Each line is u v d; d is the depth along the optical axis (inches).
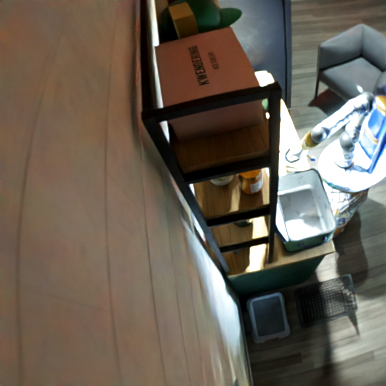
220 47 25.82
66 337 7.59
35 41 8.62
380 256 85.68
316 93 112.44
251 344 83.88
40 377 5.87
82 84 12.51
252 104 24.39
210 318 33.55
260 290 85.20
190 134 26.61
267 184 36.41
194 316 25.45
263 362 80.76
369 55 92.78
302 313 84.59
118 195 14.75
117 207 14.29
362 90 90.47
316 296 85.61
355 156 67.15
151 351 13.75
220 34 26.73
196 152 26.80
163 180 25.70
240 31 67.34
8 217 6.54
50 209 8.62
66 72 10.97
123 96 18.74
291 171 60.90
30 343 6.00
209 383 24.39
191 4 31.22
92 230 11.20
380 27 127.98
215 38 26.56
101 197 12.68
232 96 18.61
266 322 77.90
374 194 94.34
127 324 12.07
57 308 7.66
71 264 9.12
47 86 9.35
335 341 78.52
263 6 60.51
